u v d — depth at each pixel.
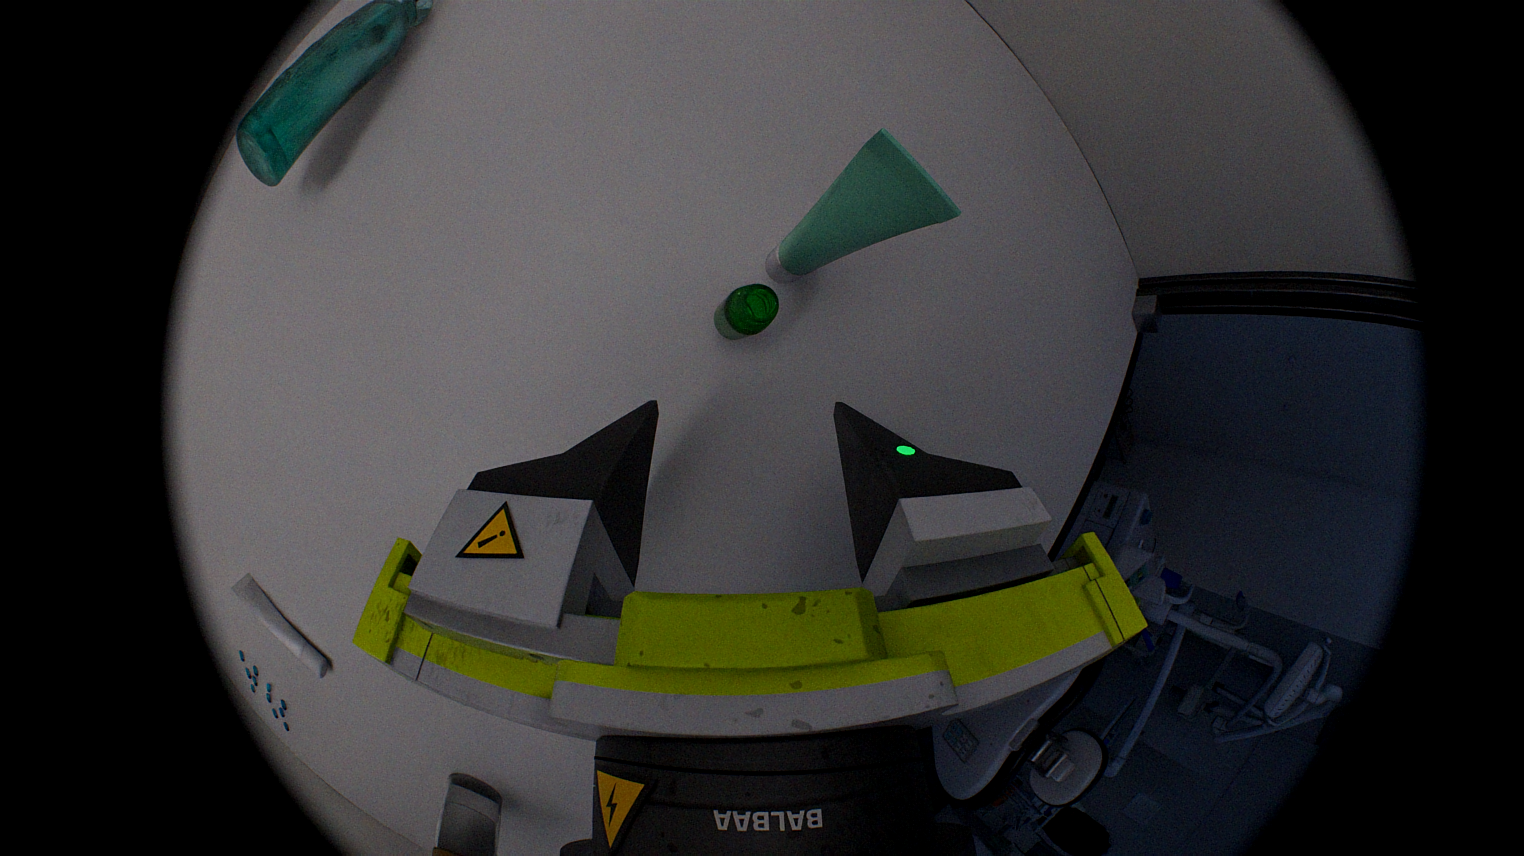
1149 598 0.788
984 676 0.055
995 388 0.267
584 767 0.176
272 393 0.074
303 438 0.092
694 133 0.169
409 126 0.099
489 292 0.142
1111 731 0.922
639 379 0.176
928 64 0.219
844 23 0.189
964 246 0.243
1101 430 0.353
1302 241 0.116
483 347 0.144
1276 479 0.831
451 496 0.142
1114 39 0.160
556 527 0.062
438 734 0.128
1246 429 0.970
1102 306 0.333
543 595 0.050
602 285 0.164
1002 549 0.077
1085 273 0.314
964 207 0.241
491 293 0.143
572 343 0.162
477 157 0.125
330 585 0.099
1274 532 0.739
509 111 0.127
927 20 0.215
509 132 0.130
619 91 0.149
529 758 0.159
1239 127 0.115
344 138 0.072
